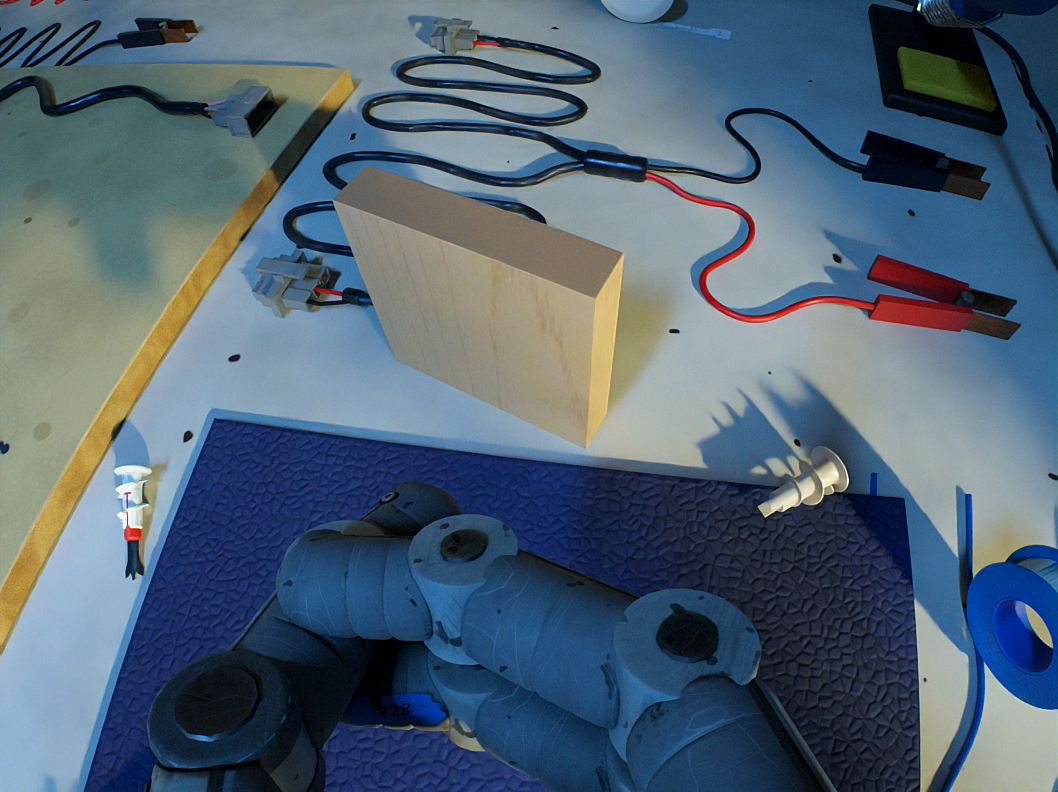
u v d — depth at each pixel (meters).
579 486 0.225
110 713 0.187
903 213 0.293
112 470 0.242
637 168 0.302
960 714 0.175
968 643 0.187
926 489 0.218
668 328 0.263
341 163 0.333
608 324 0.185
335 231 0.306
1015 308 0.259
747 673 0.055
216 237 0.290
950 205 0.295
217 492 0.231
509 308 0.185
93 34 0.471
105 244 0.295
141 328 0.262
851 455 0.228
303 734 0.066
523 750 0.073
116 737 0.183
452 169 0.319
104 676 0.197
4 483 0.224
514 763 0.075
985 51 0.379
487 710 0.077
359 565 0.073
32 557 0.215
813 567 0.203
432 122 0.342
